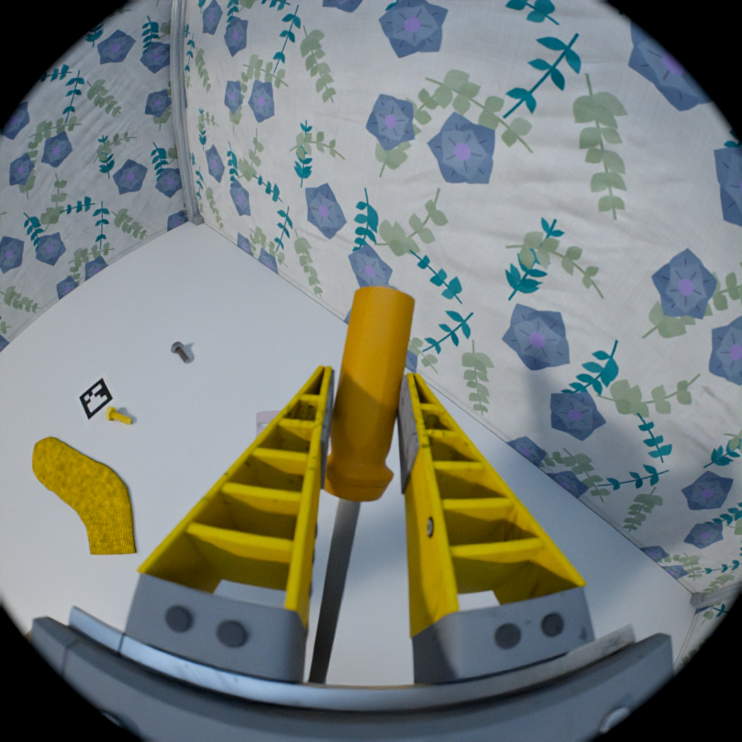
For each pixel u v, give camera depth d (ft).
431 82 0.621
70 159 0.979
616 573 0.914
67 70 0.553
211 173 1.539
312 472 0.212
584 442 0.968
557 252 0.712
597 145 0.477
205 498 0.179
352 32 0.609
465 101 0.609
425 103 0.675
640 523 0.920
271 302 1.556
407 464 0.273
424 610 0.171
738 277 0.360
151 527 0.882
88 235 1.381
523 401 1.076
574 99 0.439
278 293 1.598
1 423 0.900
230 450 1.105
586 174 0.540
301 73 0.808
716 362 0.495
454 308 1.060
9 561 0.558
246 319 1.475
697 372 0.554
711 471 0.596
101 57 0.664
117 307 1.432
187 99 1.248
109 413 1.042
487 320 0.996
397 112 0.741
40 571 0.616
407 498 0.272
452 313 1.079
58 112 0.709
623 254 0.585
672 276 0.512
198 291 1.553
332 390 0.312
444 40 0.509
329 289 1.463
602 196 0.544
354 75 0.722
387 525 1.022
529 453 1.194
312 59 0.746
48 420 0.999
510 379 1.065
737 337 0.418
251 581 0.203
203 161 1.519
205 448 1.093
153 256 1.703
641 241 0.532
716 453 0.567
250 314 1.496
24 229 0.959
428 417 0.294
